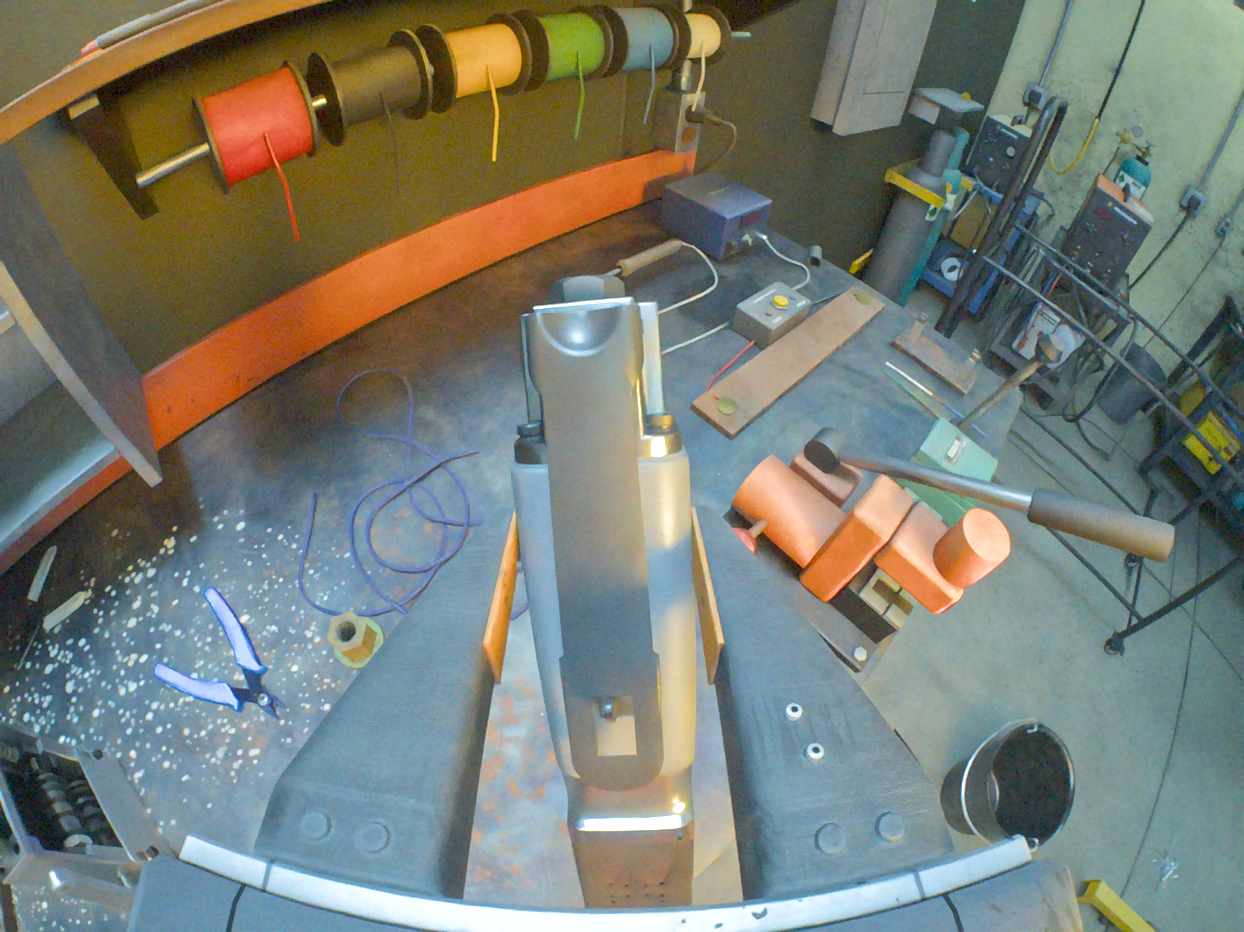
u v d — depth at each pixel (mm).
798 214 1318
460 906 53
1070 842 915
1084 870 851
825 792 62
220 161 271
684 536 115
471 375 595
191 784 310
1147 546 226
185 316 453
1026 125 1931
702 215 724
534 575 117
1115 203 1265
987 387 646
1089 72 1476
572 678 108
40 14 156
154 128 310
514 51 380
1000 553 287
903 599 396
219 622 400
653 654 107
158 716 337
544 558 114
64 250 305
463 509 490
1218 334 1561
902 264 1783
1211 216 1329
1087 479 1726
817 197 1331
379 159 510
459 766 69
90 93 160
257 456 512
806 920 50
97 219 317
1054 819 796
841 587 410
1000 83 1898
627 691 108
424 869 54
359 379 585
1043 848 922
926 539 338
